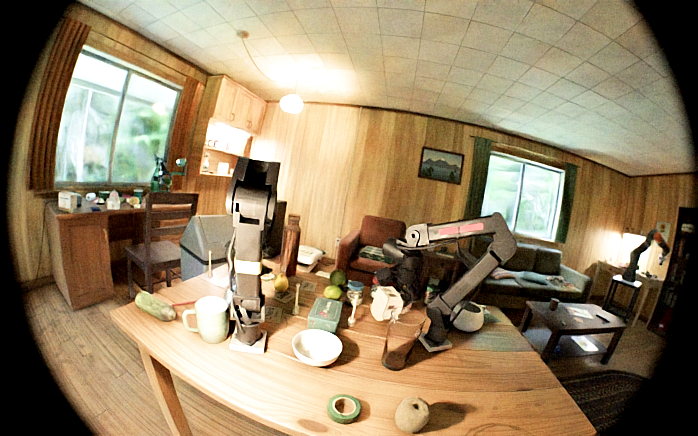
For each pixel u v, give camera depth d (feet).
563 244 8.919
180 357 1.165
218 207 10.550
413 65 5.998
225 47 5.806
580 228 8.673
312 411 1.071
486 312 2.710
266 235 2.211
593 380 2.936
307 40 5.452
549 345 3.853
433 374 1.530
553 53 3.375
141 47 4.500
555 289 6.609
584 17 2.027
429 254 8.013
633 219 7.219
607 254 8.267
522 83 5.088
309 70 7.390
